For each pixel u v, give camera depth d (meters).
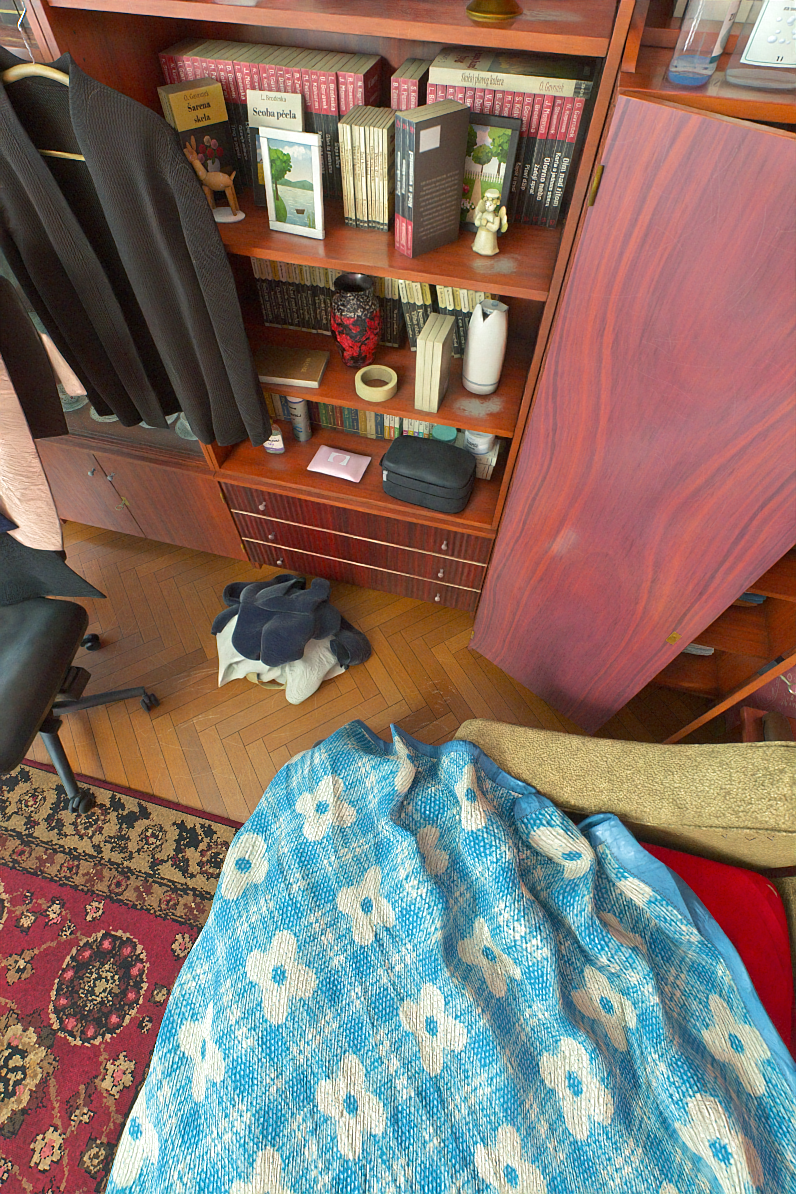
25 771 1.654
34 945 1.412
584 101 0.923
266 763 1.688
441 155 0.914
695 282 0.689
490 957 1.035
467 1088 0.927
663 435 0.856
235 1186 0.851
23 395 1.153
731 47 0.702
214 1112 0.903
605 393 0.877
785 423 0.726
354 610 1.999
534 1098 0.923
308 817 1.169
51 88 0.864
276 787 1.296
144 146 0.857
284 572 2.089
